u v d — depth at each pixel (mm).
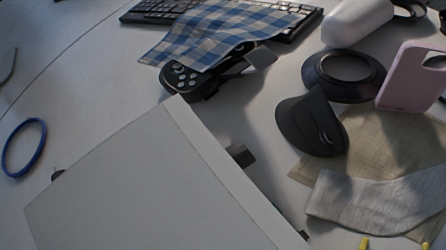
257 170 346
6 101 396
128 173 247
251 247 230
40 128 370
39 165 350
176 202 239
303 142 338
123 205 238
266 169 346
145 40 417
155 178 245
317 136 320
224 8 403
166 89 346
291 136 346
